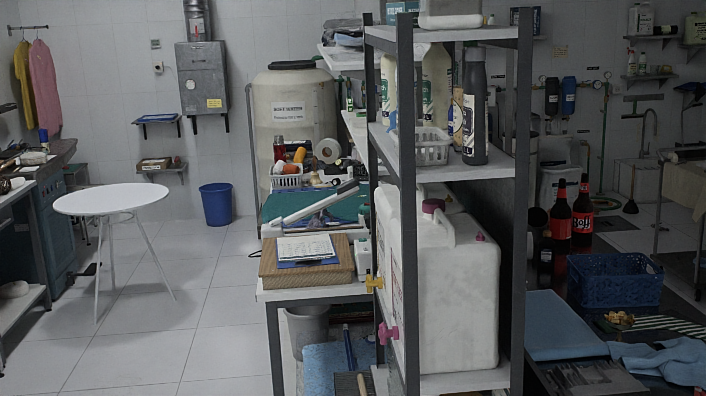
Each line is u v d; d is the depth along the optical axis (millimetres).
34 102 5564
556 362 1878
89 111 5916
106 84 5866
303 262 2426
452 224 1734
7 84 5326
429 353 1638
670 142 6457
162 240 5696
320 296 2370
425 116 1964
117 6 5700
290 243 2634
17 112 5478
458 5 1437
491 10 5974
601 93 6267
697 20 5956
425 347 1632
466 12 1441
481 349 1647
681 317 2105
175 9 5746
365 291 2380
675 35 5981
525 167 1467
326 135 5530
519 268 1532
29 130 5695
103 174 6078
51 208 4504
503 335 1749
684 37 6098
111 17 5720
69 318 4282
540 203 5998
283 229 3038
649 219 5659
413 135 1427
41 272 4319
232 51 5881
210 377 3509
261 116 5475
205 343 3874
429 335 1624
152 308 4373
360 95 6081
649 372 1798
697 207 3851
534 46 6094
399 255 1627
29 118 5442
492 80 6146
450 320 1618
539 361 1887
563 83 6103
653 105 6342
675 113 6382
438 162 1517
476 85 1458
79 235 5930
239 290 4594
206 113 5690
